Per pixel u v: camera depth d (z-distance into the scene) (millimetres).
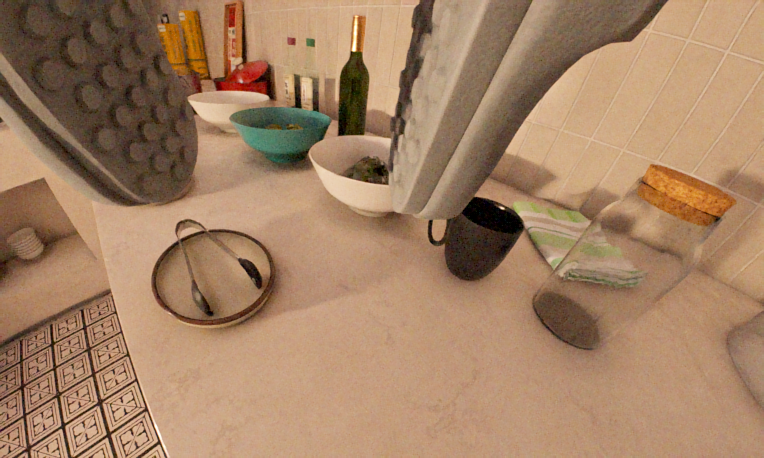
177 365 201
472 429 194
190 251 302
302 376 212
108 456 684
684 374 248
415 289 311
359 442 178
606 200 519
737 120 329
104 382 859
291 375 211
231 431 171
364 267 331
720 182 376
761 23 261
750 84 299
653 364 257
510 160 624
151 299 248
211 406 182
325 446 174
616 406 216
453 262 319
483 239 272
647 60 384
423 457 175
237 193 442
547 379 234
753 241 366
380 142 508
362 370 223
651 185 189
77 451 664
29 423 667
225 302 252
